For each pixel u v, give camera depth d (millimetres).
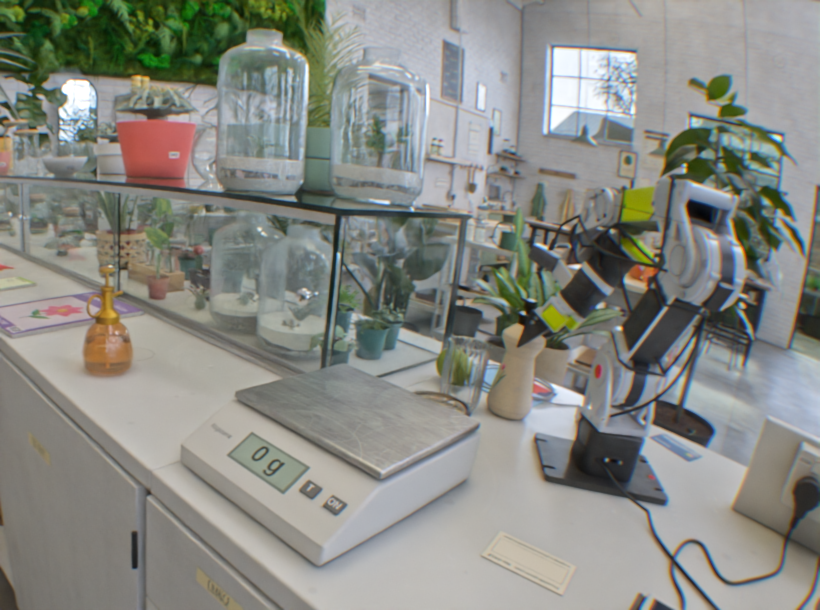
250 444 580
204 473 596
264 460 556
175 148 1393
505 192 8063
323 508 486
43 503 991
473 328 3661
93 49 4026
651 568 421
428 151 4242
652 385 523
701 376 3622
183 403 787
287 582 454
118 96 4299
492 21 6787
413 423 567
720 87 1216
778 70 3887
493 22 6808
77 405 775
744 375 3709
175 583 611
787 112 3989
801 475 377
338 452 519
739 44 4282
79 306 1221
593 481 564
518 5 7044
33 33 3705
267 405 604
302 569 469
